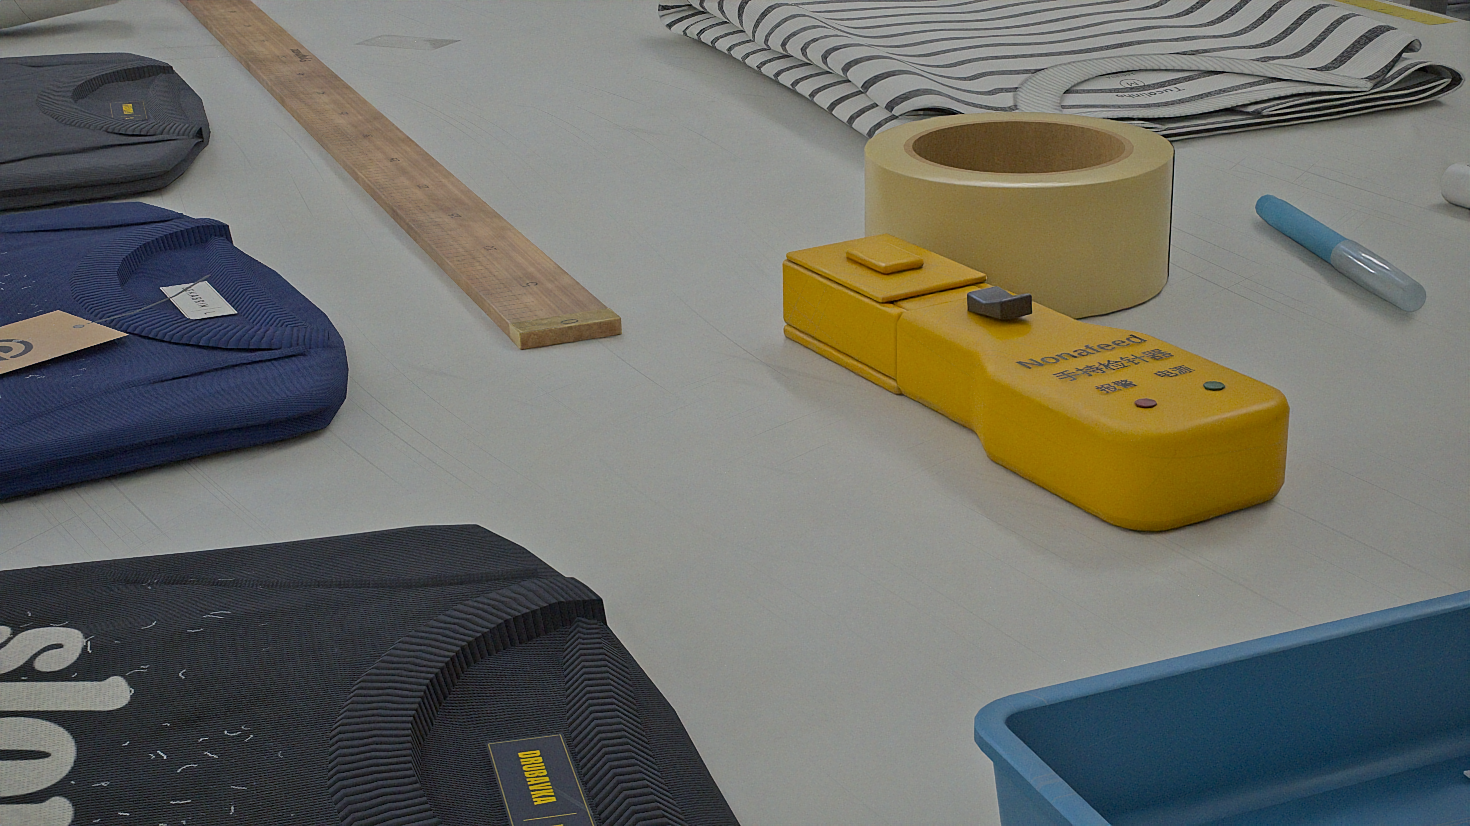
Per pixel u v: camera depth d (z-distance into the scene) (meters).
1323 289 0.756
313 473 0.620
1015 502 0.588
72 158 0.920
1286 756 0.439
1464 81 1.010
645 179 0.920
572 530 0.578
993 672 0.497
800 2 1.170
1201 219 0.842
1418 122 0.981
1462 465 0.605
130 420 0.622
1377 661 0.442
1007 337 0.626
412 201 0.873
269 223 0.869
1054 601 0.531
